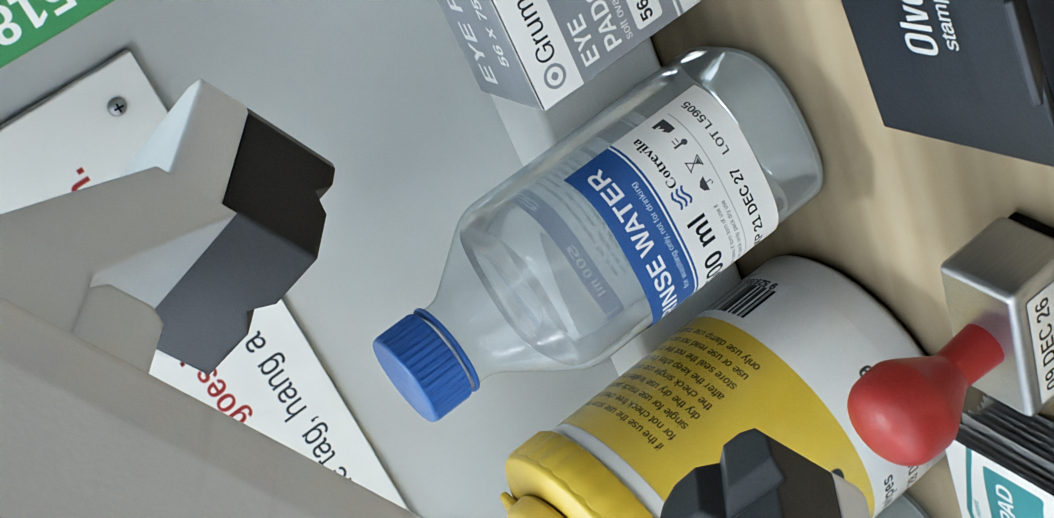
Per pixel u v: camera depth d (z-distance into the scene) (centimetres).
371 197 61.6
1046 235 47.9
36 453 8.5
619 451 57.0
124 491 8.7
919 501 68.6
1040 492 53.5
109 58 54.1
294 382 61.9
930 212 53.4
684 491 16.8
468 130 63.1
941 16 43.4
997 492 55.8
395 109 60.9
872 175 54.9
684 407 57.7
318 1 57.7
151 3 54.3
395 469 66.6
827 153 56.5
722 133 54.4
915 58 45.6
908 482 60.9
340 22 58.5
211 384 59.9
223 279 13.1
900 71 46.6
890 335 59.0
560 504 56.9
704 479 16.7
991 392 50.5
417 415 66.3
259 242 12.8
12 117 53.0
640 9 52.7
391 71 60.3
